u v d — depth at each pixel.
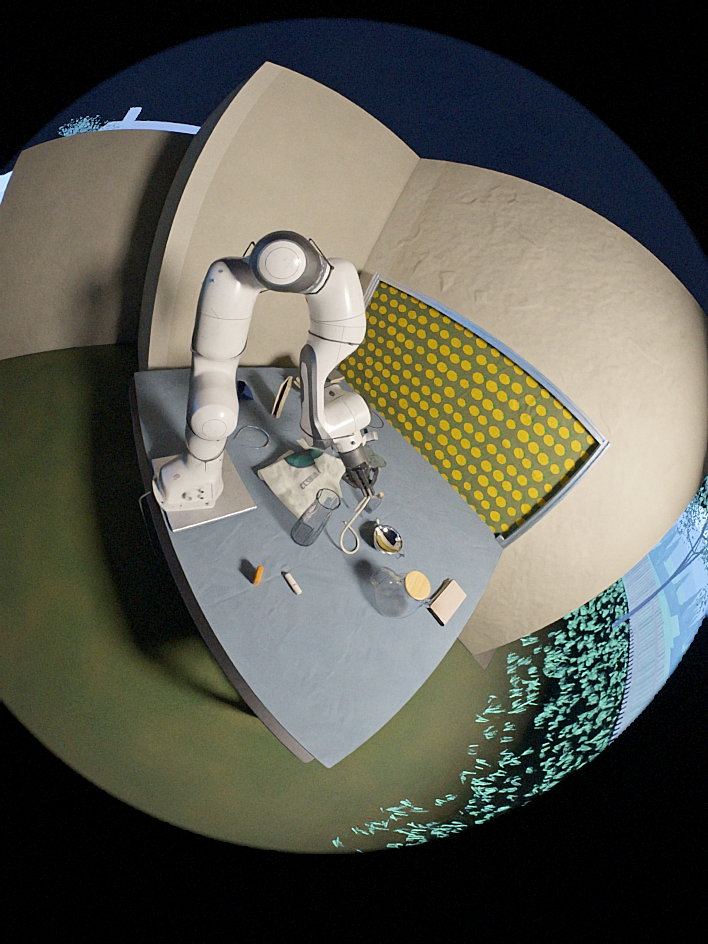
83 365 1.850
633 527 0.562
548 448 0.923
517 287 0.924
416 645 0.588
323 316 0.443
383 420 1.579
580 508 0.820
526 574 1.028
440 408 1.328
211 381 0.499
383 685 0.466
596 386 0.726
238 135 0.576
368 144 0.850
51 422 1.274
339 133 0.742
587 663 1.079
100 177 0.857
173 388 1.038
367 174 1.034
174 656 0.780
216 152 0.609
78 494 1.097
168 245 0.862
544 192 0.582
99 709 0.325
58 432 1.267
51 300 1.403
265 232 1.090
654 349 0.423
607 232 0.412
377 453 1.281
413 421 1.462
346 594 0.669
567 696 0.762
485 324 1.103
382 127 0.754
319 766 0.501
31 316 1.297
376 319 1.532
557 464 0.892
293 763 0.496
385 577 0.759
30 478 0.921
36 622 0.435
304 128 0.661
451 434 1.300
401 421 1.522
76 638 0.549
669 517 0.370
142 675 0.618
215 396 0.473
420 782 0.380
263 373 1.442
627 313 0.505
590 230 0.492
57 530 0.869
